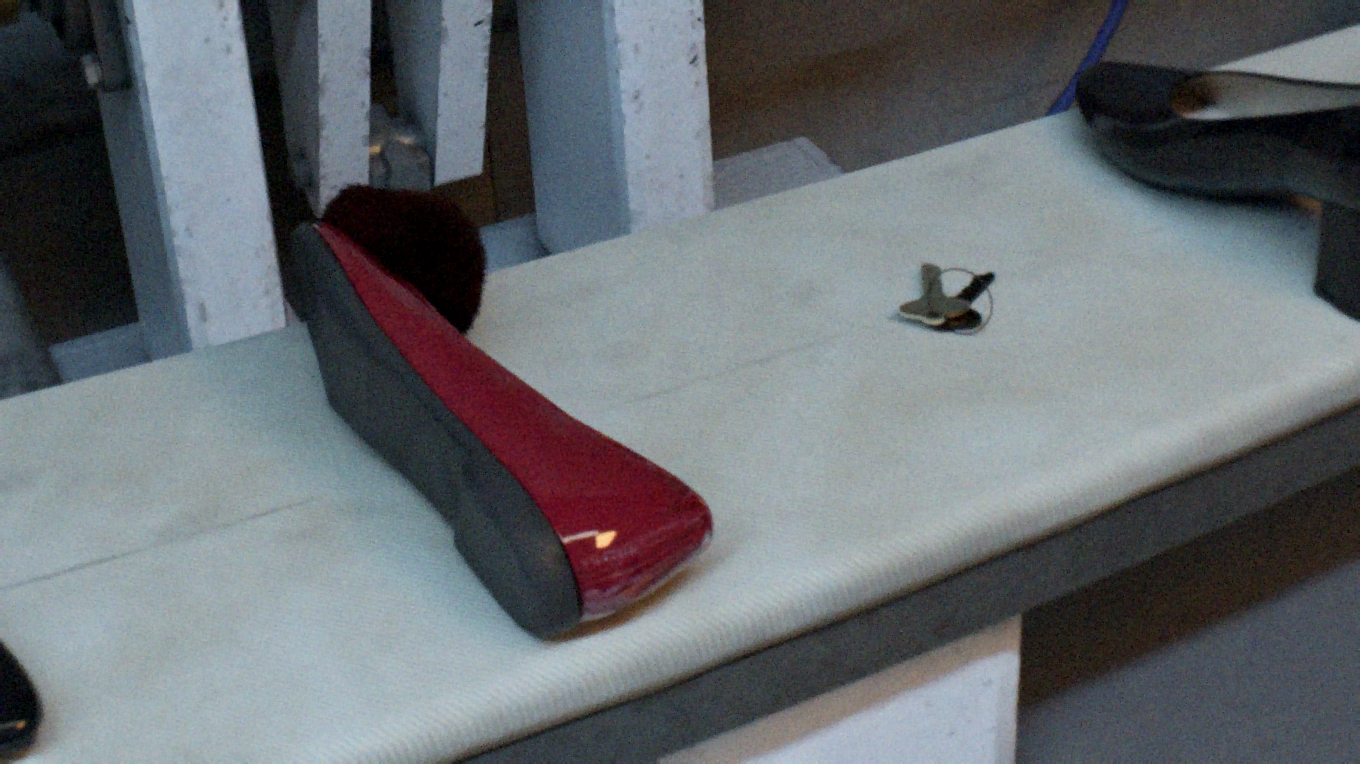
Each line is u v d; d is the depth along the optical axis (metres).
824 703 0.920
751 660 0.863
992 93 2.026
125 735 0.808
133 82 1.223
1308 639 1.069
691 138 1.341
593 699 0.830
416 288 0.959
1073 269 1.024
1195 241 1.034
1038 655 1.085
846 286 1.033
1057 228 1.058
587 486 0.832
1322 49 1.195
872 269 1.044
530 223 1.549
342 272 0.928
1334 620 1.078
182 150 1.223
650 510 0.831
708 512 0.840
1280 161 0.981
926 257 1.048
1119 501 0.910
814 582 0.859
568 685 0.825
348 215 0.973
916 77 1.988
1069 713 1.046
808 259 1.058
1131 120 1.072
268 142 1.780
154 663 0.842
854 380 0.966
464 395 0.874
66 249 1.748
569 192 1.429
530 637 0.841
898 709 0.938
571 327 1.026
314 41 1.297
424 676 0.827
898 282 1.032
